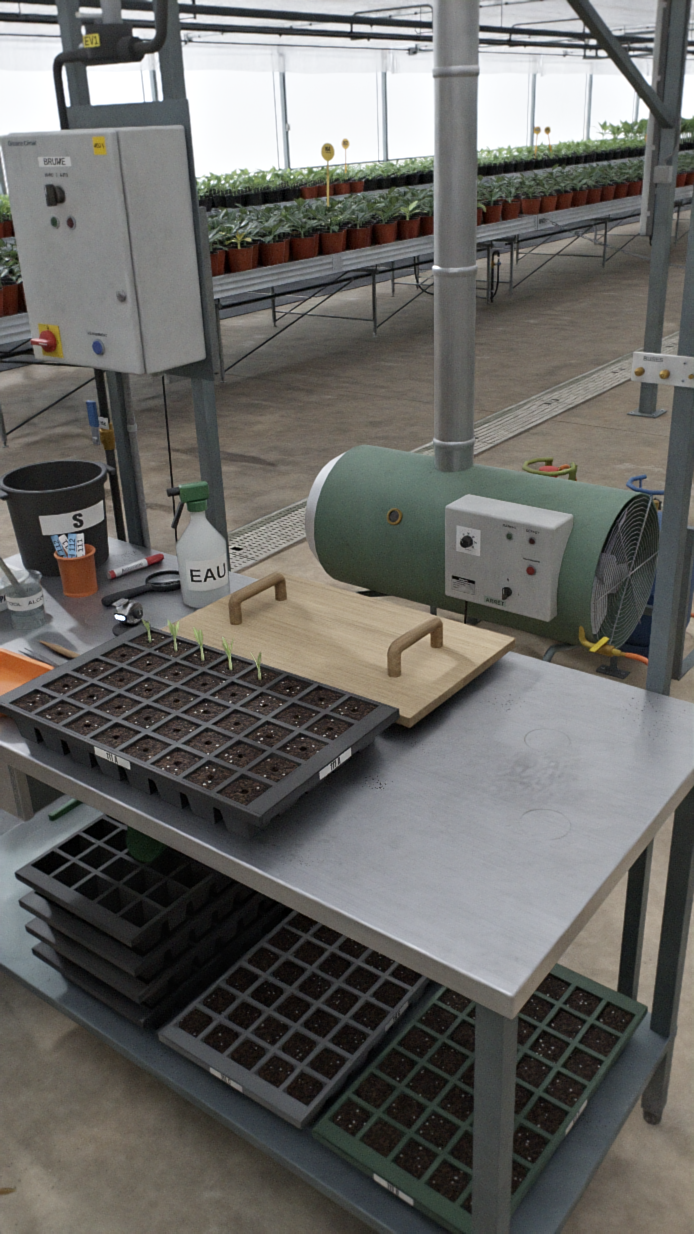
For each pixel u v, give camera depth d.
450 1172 1.533
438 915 1.202
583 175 11.742
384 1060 1.719
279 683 1.597
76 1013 1.910
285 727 1.474
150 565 2.193
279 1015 1.810
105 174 1.721
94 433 2.233
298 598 1.921
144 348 1.845
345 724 1.482
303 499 5.136
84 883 1.874
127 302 1.799
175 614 1.969
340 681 1.632
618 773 1.445
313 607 1.883
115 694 1.577
